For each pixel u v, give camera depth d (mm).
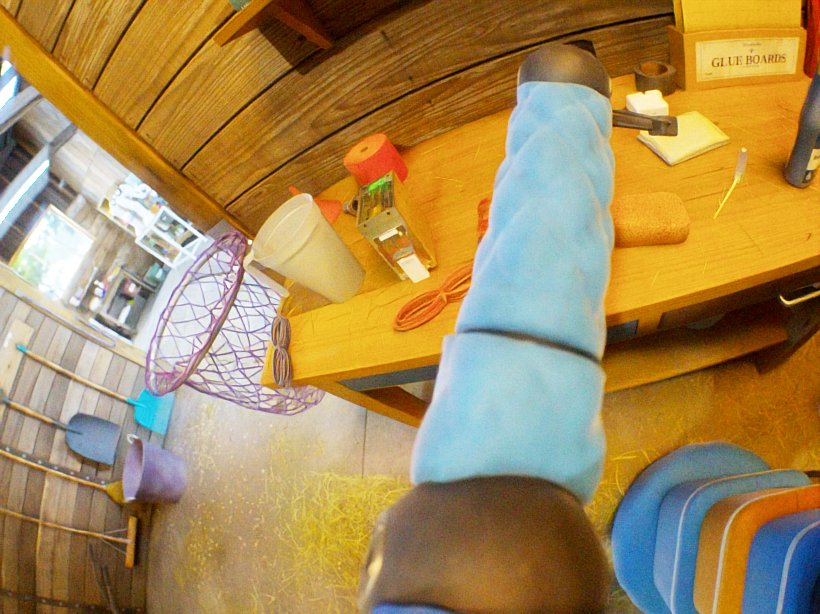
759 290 330
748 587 203
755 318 637
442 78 624
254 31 482
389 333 492
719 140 331
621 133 459
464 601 61
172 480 1802
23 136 2550
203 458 1928
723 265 285
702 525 393
